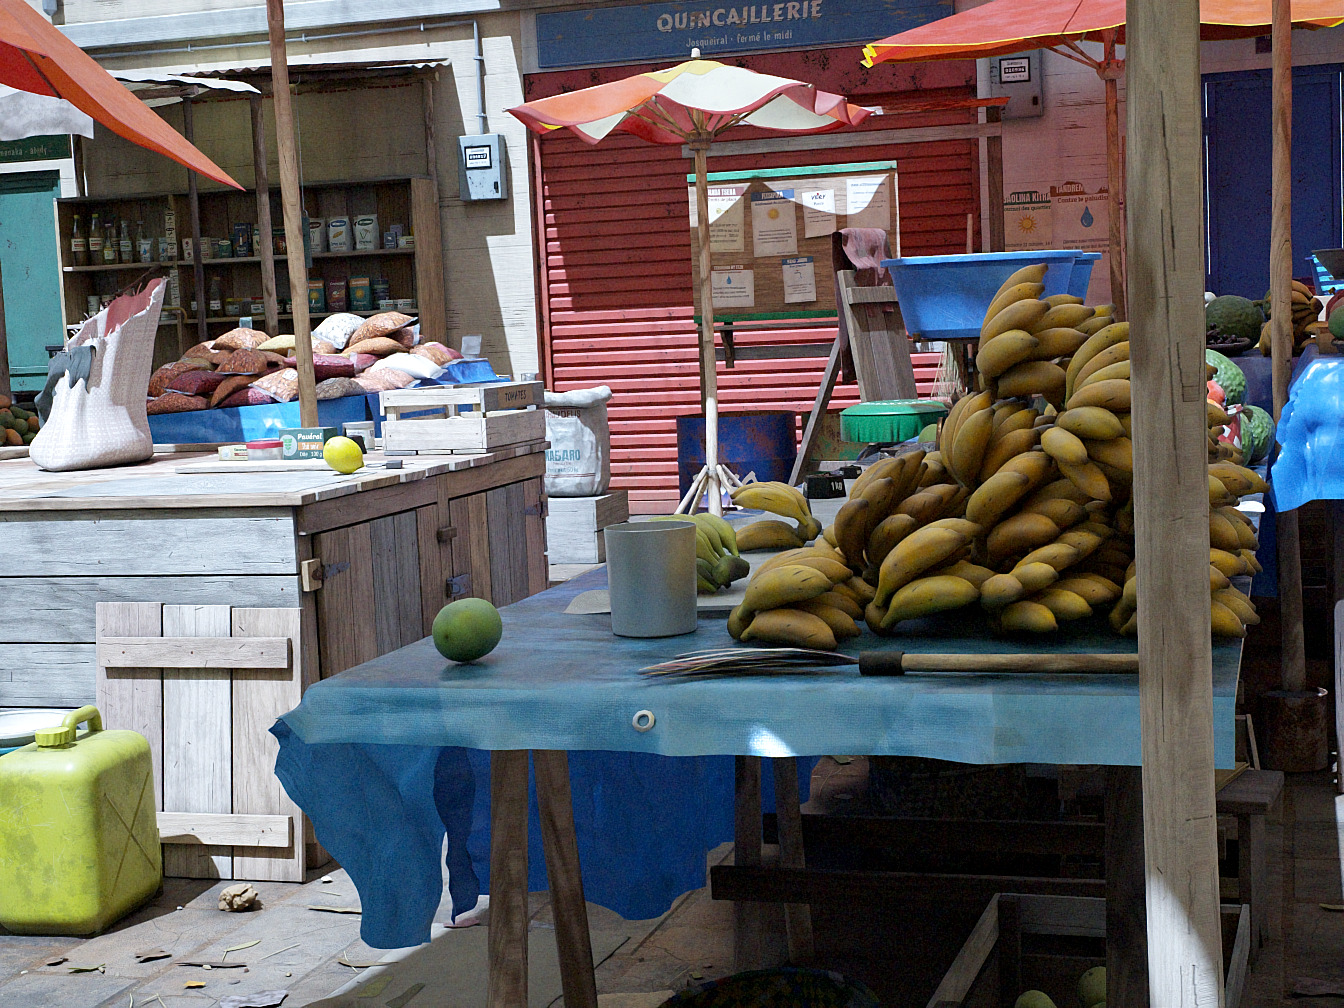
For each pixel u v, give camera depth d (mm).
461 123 10907
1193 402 1355
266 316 9202
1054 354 2212
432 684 1958
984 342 2238
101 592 4155
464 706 1932
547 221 10917
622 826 3072
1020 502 2170
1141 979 1926
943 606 2026
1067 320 2237
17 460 5566
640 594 2159
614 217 10805
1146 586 1377
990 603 2012
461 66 10873
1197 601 1368
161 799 4090
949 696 1803
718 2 10403
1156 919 1394
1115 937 1929
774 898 3020
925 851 3832
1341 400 4166
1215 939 1389
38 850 3687
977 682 1828
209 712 4061
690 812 3339
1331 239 9749
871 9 10182
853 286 7635
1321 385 4176
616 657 2053
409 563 4497
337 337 7417
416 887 2414
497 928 2110
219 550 4067
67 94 7297
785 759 3265
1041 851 3217
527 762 2138
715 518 2544
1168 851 1382
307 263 9749
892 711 1812
